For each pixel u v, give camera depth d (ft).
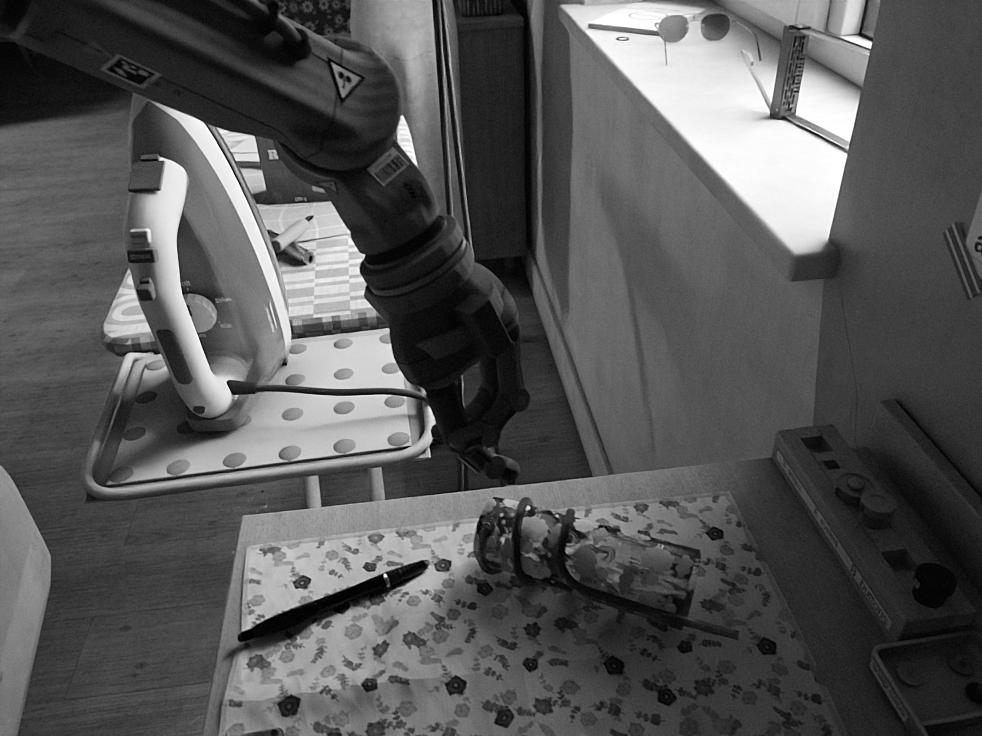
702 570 1.955
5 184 12.067
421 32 6.095
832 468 2.138
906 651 1.726
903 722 1.610
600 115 5.213
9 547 1.633
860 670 1.723
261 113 1.191
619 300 5.200
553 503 2.164
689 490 2.185
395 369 2.667
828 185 2.838
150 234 1.964
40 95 15.881
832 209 2.677
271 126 1.228
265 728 1.660
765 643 1.780
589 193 5.759
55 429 7.186
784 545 2.015
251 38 1.126
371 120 1.255
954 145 1.882
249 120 1.214
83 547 6.013
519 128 8.114
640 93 3.811
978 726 1.598
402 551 2.040
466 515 2.139
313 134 1.225
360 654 1.797
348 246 3.330
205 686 5.020
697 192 3.595
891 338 2.214
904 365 2.166
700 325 3.728
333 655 1.797
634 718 1.649
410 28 6.066
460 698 1.700
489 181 8.395
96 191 11.710
